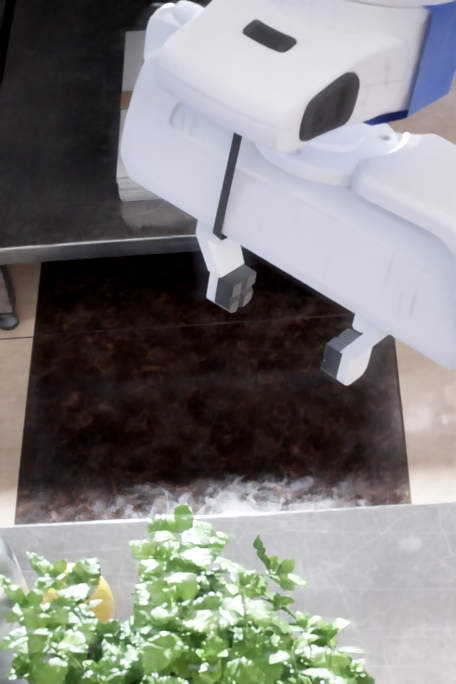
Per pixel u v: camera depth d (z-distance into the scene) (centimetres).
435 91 56.6
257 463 228.6
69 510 226.0
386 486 223.5
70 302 255.1
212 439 232.5
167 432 234.3
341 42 53.0
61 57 268.9
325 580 115.4
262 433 232.4
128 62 257.1
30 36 274.3
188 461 230.1
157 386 240.8
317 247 61.8
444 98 281.9
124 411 237.9
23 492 229.0
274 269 255.8
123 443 233.6
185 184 65.4
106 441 234.2
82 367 245.0
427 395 234.4
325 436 230.9
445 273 57.7
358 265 60.8
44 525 121.3
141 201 241.1
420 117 278.8
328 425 232.2
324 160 59.2
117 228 237.4
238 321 248.6
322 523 118.9
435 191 57.0
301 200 61.5
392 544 117.0
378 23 53.1
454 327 58.5
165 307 252.2
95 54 268.5
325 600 114.2
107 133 253.3
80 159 249.4
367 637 111.6
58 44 271.7
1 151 252.8
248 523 119.6
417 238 58.4
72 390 241.9
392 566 115.6
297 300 250.5
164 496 226.1
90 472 230.4
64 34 273.6
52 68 267.0
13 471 231.9
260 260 257.5
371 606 113.4
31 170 248.8
